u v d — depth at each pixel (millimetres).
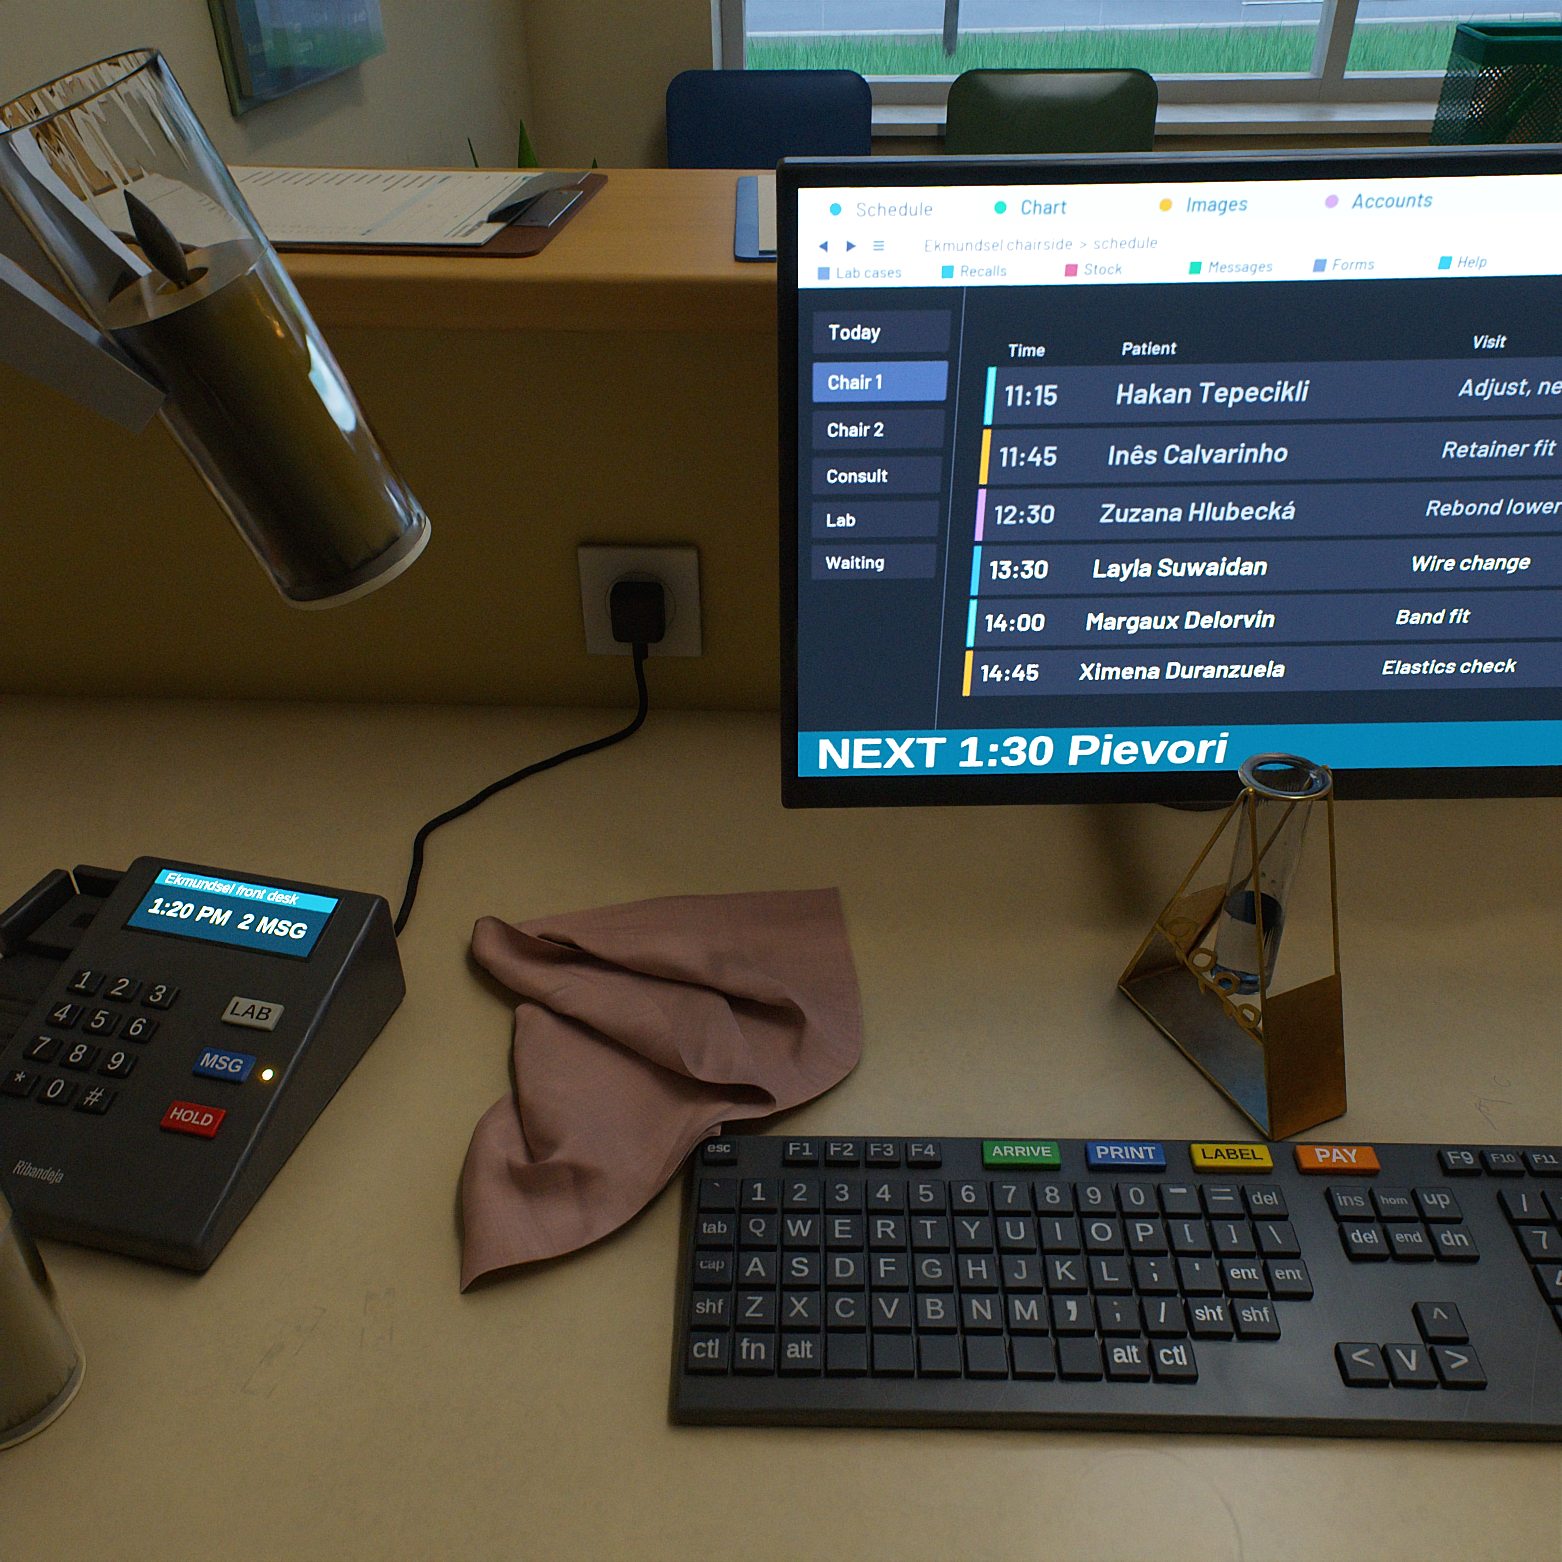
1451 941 808
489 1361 586
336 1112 702
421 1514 533
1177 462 637
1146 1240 610
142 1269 626
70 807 929
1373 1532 527
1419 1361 566
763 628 993
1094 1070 723
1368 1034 745
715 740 995
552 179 867
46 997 702
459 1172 670
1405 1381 560
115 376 389
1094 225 579
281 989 694
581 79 3178
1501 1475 545
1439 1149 649
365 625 1008
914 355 607
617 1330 598
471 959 799
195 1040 679
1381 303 599
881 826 906
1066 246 583
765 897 842
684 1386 563
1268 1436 558
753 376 892
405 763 972
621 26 3115
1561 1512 534
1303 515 652
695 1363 566
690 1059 716
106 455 946
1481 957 796
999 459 634
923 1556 519
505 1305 609
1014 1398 559
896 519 649
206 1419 567
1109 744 721
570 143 3253
